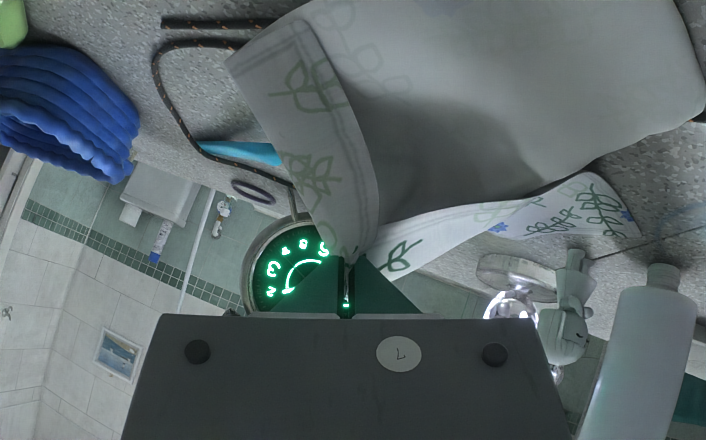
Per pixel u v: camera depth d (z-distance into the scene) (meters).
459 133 0.148
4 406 1.524
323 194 0.150
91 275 2.048
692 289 0.218
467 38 0.101
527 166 0.140
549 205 0.197
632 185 0.152
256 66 0.128
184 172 0.420
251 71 0.129
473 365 0.091
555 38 0.088
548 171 0.136
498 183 0.153
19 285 1.543
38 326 1.781
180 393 0.081
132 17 0.152
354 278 0.146
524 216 0.214
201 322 0.096
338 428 0.078
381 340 0.095
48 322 1.876
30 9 0.151
